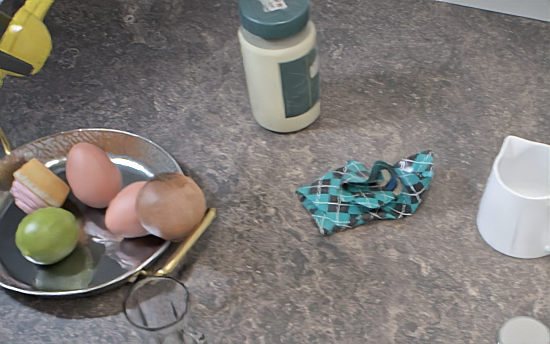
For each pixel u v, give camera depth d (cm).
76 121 113.9
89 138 108.4
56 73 119.3
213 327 95.3
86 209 104.8
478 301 97.2
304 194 104.0
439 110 114.8
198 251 101.4
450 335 94.6
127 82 118.2
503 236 99.1
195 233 94.7
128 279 95.8
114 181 102.1
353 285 98.5
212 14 126.5
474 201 105.7
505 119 113.8
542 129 112.7
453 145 111.1
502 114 114.3
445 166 109.0
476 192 106.5
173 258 92.7
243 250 101.5
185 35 123.8
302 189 104.6
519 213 95.7
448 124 113.3
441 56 121.0
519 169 102.7
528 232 97.4
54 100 116.2
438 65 119.9
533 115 114.2
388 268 99.9
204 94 116.8
